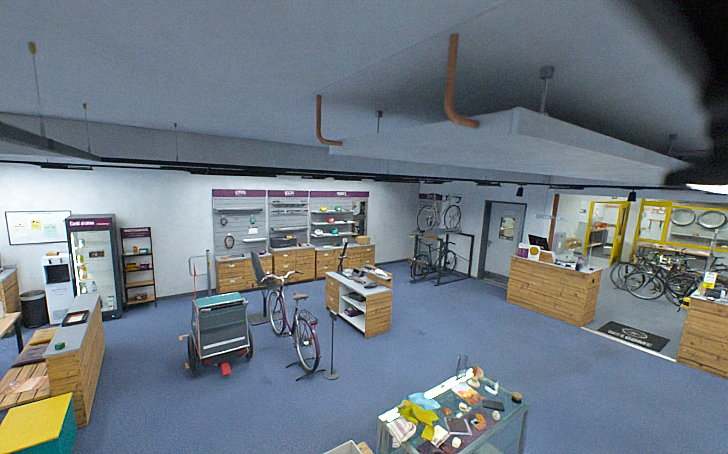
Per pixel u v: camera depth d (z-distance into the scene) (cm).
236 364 406.7
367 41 78.3
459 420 196.1
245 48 85.5
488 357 447.1
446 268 896.1
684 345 446.4
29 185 474.0
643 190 530.2
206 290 647.4
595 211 1373.9
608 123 162.2
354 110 155.5
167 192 579.5
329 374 391.6
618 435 313.6
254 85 119.7
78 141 223.5
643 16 10.0
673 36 11.1
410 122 180.5
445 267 894.9
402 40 77.0
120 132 236.2
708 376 421.7
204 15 68.7
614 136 200.0
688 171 22.8
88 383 316.3
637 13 9.8
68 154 115.5
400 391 366.8
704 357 430.8
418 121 176.7
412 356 441.9
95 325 375.6
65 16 71.6
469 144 95.0
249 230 675.8
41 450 232.7
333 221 766.1
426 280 791.9
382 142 116.4
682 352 448.6
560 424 325.2
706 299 426.6
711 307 422.4
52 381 278.5
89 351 332.2
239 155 288.5
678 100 117.4
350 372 399.3
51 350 279.6
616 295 735.1
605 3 58.5
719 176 21.6
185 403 333.9
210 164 231.4
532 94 117.2
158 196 572.3
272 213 699.9
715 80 15.4
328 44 80.9
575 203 717.0
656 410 351.8
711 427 329.4
